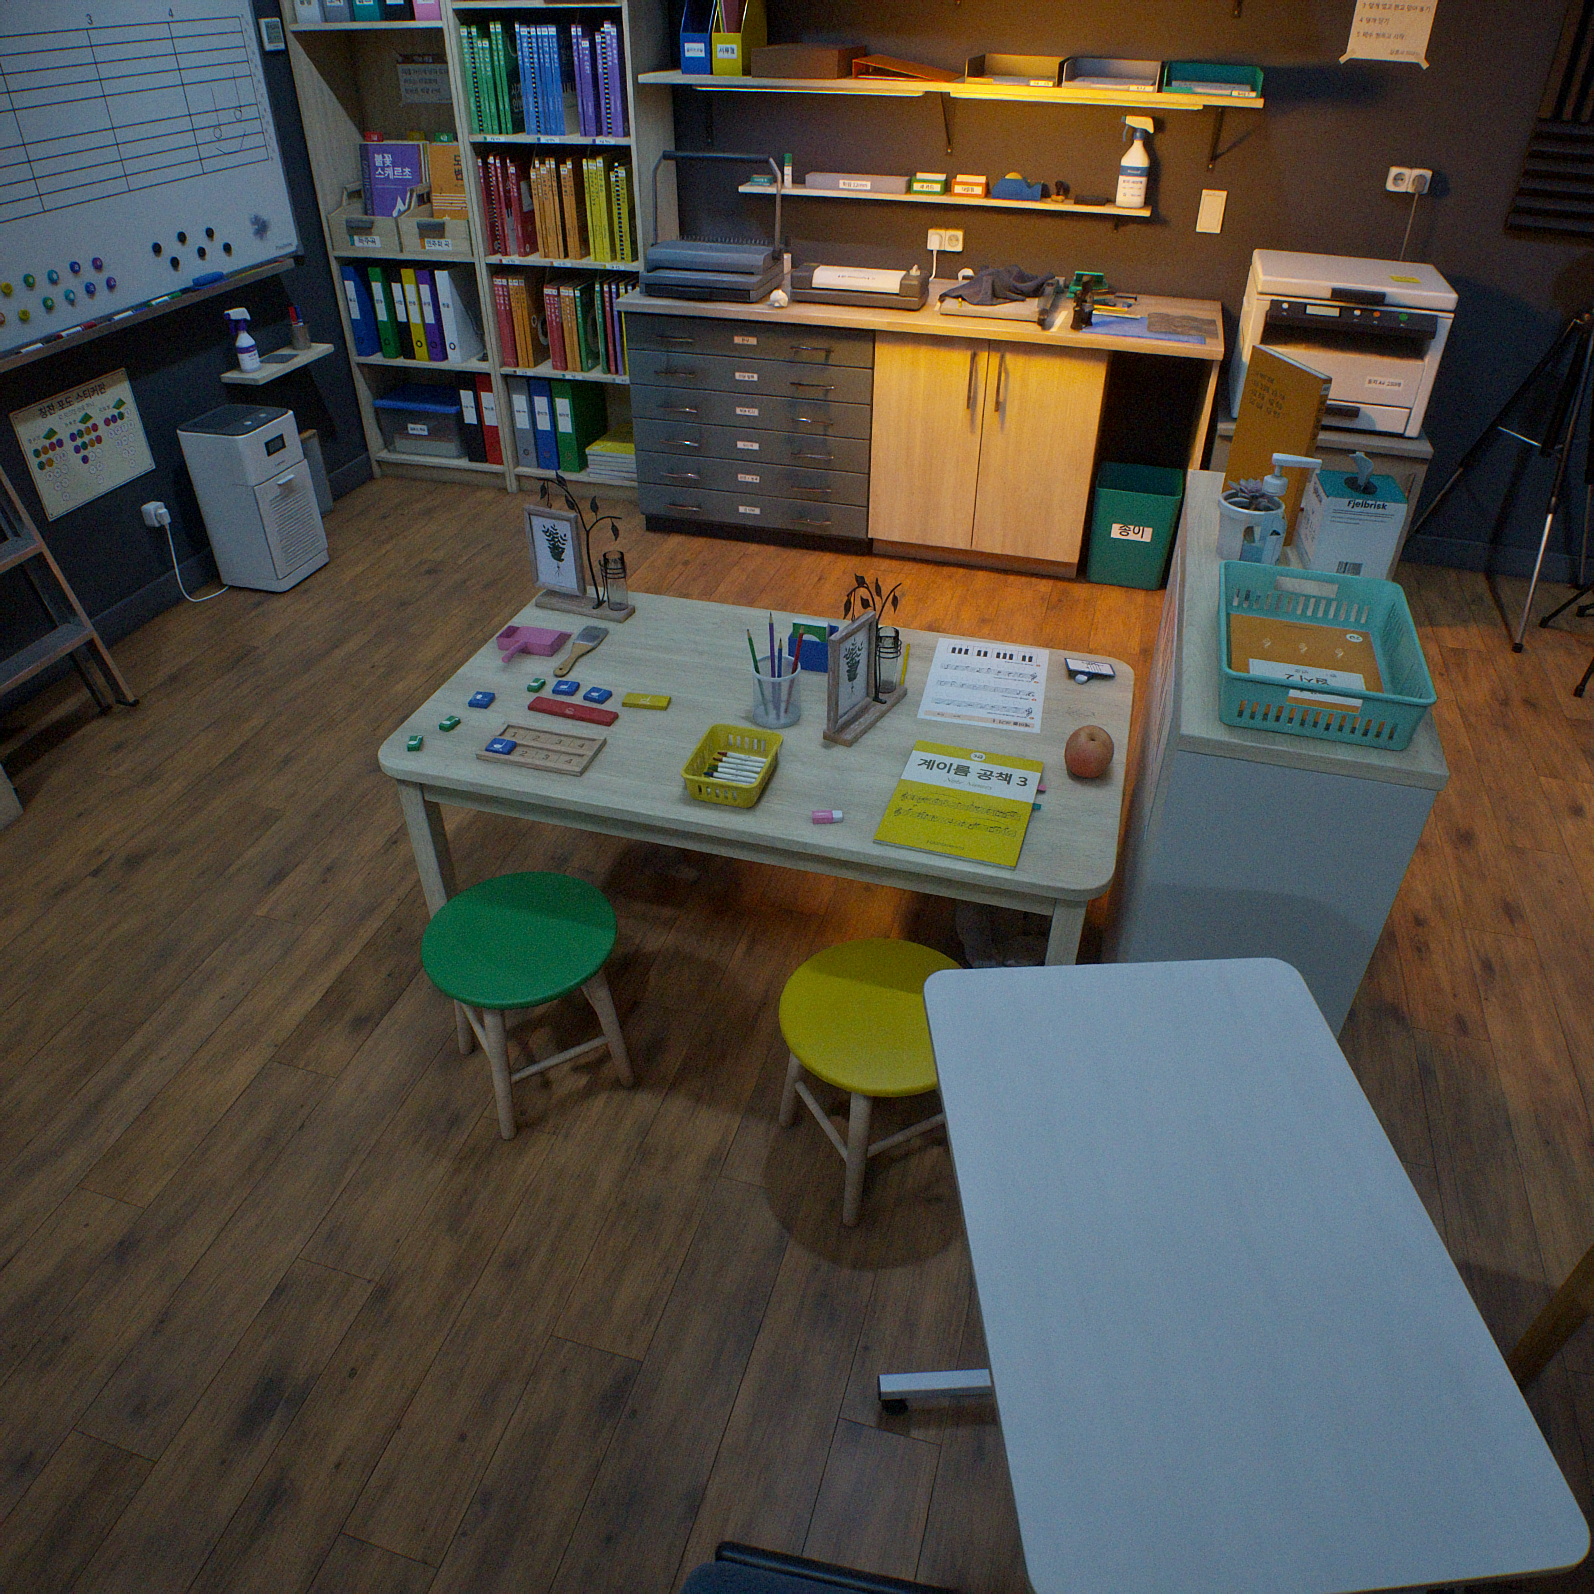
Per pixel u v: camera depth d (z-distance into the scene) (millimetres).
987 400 3411
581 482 4227
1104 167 3452
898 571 3757
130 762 2854
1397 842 1336
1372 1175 997
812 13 3419
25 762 2852
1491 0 2950
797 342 3464
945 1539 1450
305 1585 1392
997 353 3325
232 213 3473
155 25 3056
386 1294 1718
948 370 3391
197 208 3336
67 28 2800
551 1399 1594
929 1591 622
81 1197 1840
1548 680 3237
